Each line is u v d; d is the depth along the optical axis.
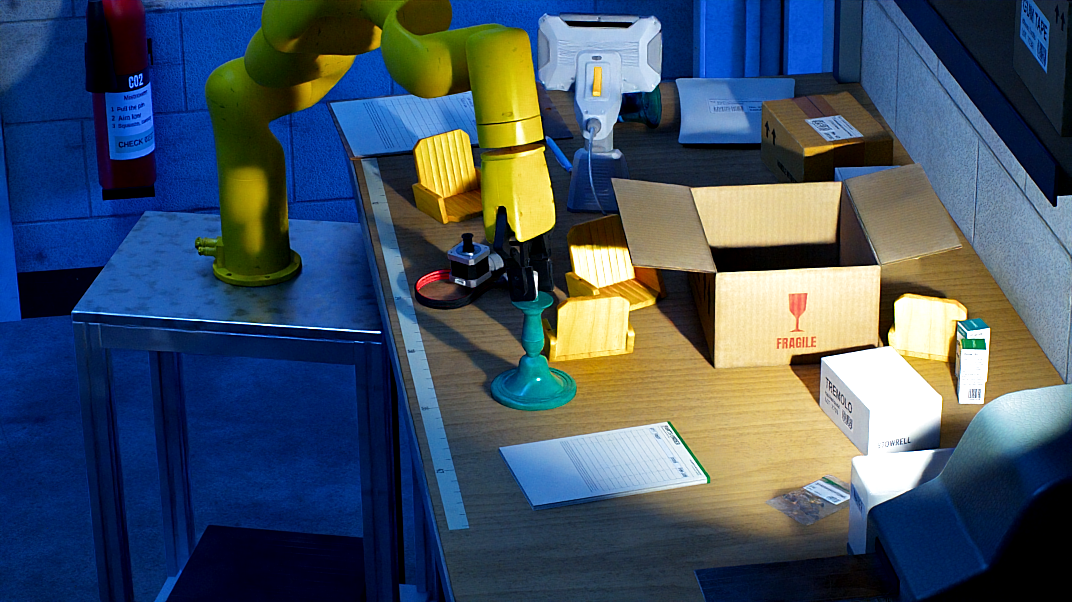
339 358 3.871
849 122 3.908
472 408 3.359
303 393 5.313
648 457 3.230
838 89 4.266
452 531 3.100
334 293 3.952
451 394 3.391
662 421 3.322
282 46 3.608
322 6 3.511
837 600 2.805
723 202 3.628
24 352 5.483
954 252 3.734
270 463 5.071
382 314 3.628
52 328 5.577
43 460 5.089
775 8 5.487
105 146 5.370
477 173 3.919
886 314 3.570
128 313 3.904
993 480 2.805
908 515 2.880
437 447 3.271
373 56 5.497
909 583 2.783
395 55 3.357
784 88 4.233
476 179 3.925
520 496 3.168
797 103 3.973
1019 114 2.627
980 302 3.597
